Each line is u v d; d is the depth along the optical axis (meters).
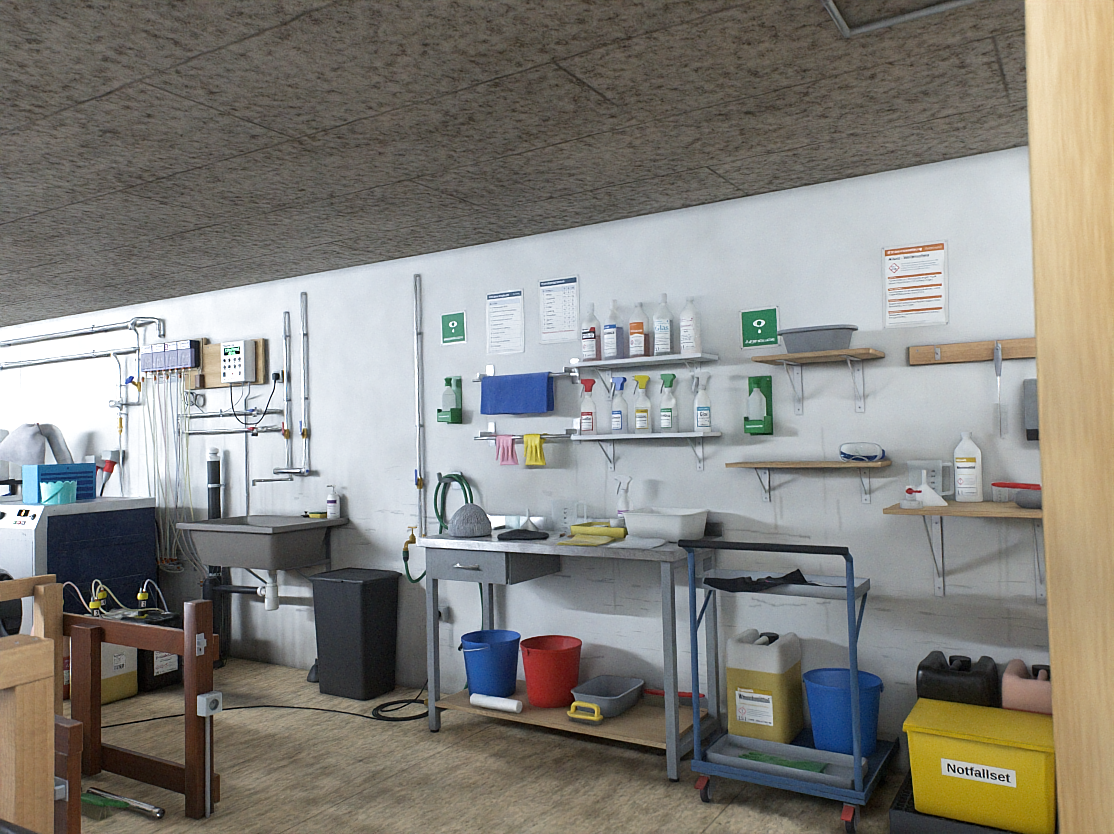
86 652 3.497
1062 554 0.674
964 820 2.669
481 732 3.896
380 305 4.789
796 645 3.430
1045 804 2.553
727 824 2.924
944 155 3.210
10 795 1.593
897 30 2.202
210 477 5.387
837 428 3.465
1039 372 0.684
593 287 4.068
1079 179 0.671
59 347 6.503
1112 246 0.659
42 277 5.024
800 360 3.401
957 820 2.693
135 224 3.891
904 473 3.330
